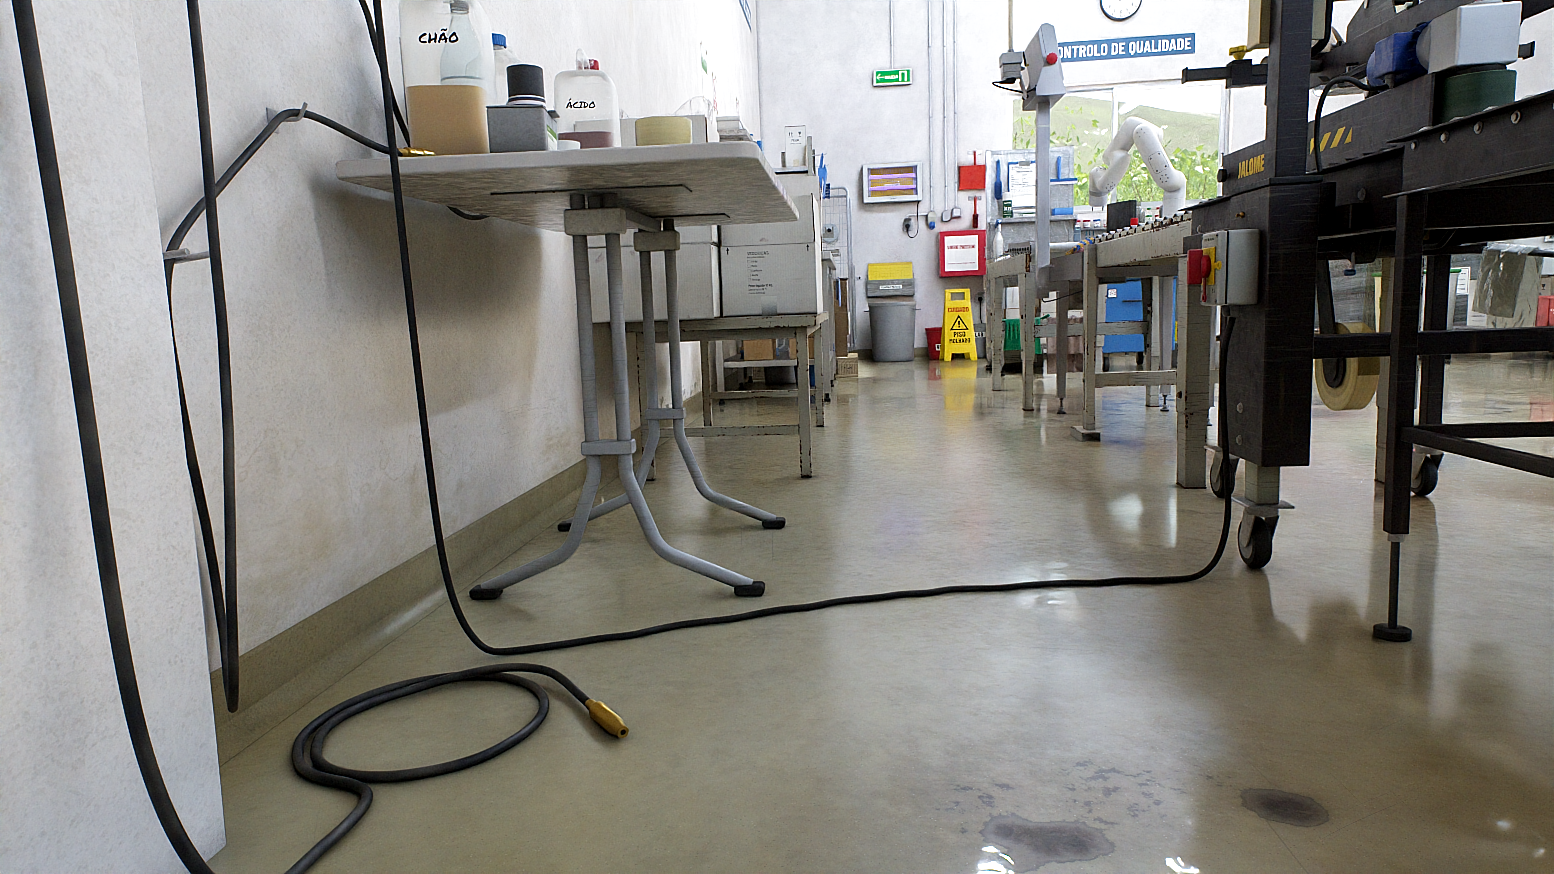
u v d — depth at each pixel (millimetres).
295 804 1113
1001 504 2556
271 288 1405
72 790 841
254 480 1354
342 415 1585
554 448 2674
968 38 8773
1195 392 2636
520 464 2403
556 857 980
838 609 1730
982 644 1531
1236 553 2007
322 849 1000
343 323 1595
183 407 1157
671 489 2943
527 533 2390
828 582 1900
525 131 1487
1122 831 991
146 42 1178
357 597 1606
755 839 998
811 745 1203
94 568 867
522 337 2441
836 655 1505
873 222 9048
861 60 8878
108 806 879
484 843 1012
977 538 2204
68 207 851
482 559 2121
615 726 1236
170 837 835
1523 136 1216
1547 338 1721
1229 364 1893
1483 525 2171
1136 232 3159
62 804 831
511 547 2266
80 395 801
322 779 1151
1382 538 2088
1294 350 1726
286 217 1447
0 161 787
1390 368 1469
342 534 1576
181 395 1153
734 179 1672
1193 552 2025
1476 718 1226
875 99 8910
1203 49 8614
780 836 1002
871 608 1729
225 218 1309
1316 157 1721
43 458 818
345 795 1128
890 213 9024
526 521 2418
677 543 2262
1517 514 2261
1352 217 1653
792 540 2249
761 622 1675
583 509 1840
